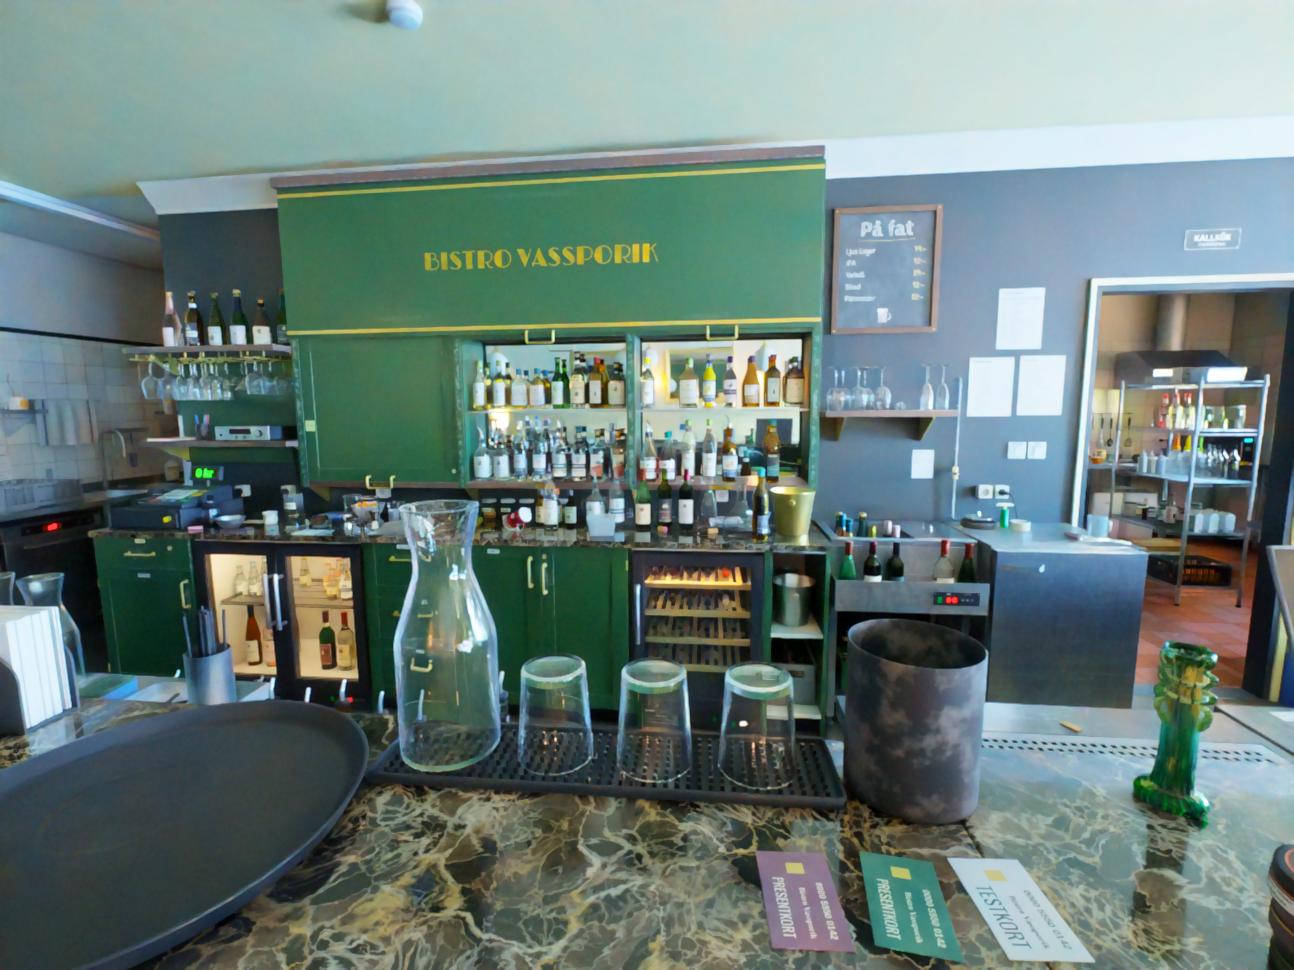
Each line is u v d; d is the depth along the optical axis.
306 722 0.653
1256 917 0.402
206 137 2.725
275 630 2.953
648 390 3.052
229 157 2.945
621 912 0.413
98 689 1.210
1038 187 2.828
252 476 3.506
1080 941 0.386
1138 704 2.969
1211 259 2.780
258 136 2.722
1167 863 0.451
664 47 2.079
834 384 3.052
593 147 2.876
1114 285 2.842
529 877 0.444
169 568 2.974
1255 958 0.372
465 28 1.964
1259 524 3.232
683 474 2.898
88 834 0.486
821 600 2.703
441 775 0.563
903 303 2.958
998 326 2.924
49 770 0.567
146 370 5.176
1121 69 2.229
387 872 0.450
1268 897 0.418
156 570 2.984
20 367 4.221
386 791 0.546
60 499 3.959
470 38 2.017
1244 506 6.123
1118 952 0.378
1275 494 2.935
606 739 0.622
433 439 3.149
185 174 3.149
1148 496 6.031
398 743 0.613
